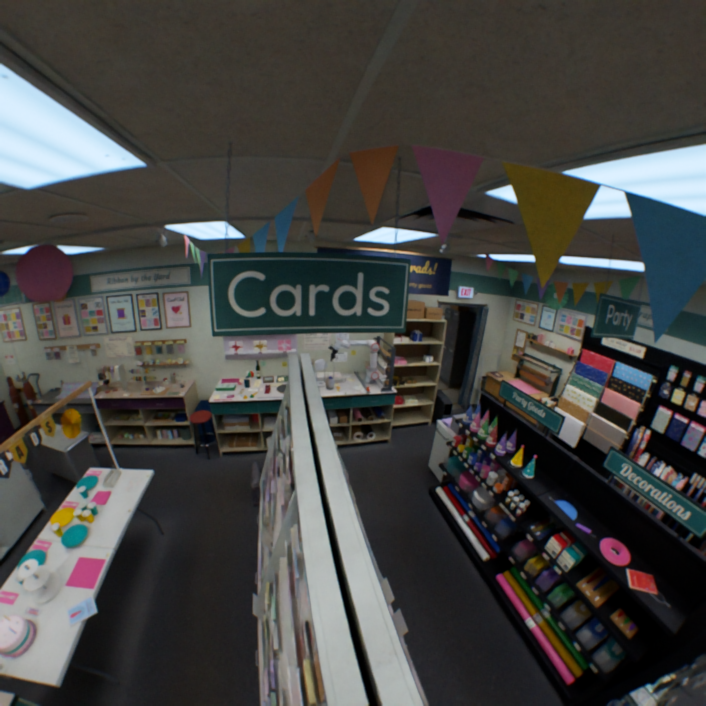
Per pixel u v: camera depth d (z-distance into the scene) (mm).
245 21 228
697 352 1735
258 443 3752
